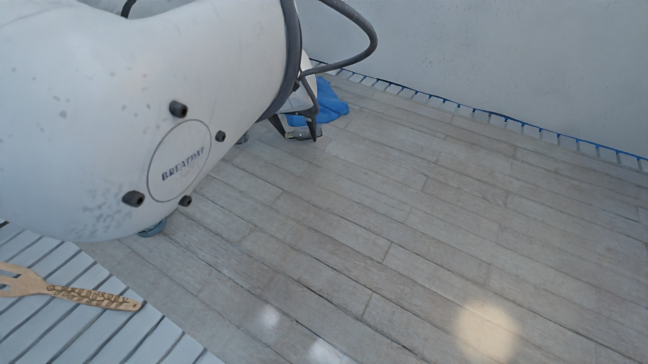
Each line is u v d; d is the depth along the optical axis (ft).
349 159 2.386
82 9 0.288
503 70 2.591
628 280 1.737
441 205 2.086
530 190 2.202
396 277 1.717
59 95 0.235
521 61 2.489
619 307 1.629
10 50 0.234
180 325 1.515
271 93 0.580
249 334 1.494
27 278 1.646
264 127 2.644
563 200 2.144
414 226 1.961
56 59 0.239
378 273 1.731
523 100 2.685
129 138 0.274
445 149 2.496
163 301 1.595
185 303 1.590
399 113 2.839
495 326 1.547
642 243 1.912
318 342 1.477
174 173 0.350
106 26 0.275
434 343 1.486
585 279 1.735
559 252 1.853
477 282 1.708
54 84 0.234
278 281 1.685
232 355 1.430
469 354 1.456
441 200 2.117
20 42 0.238
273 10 0.489
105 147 0.260
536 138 2.626
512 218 2.024
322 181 2.216
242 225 1.935
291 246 1.839
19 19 0.249
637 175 2.337
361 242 1.869
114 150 0.267
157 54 0.293
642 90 2.202
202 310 1.568
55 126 0.235
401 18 2.751
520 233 1.942
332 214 2.012
